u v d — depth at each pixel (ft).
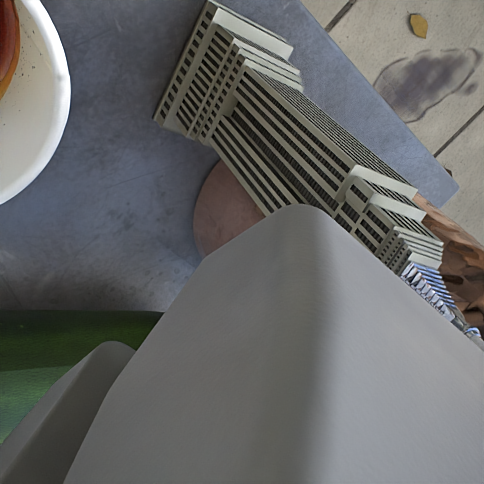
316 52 0.749
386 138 0.852
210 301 0.209
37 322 0.717
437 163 0.910
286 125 0.524
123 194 0.756
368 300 0.189
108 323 0.749
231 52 0.618
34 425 0.270
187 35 0.685
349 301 0.172
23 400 0.676
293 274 0.178
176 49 0.688
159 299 0.858
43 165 0.472
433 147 4.598
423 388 0.166
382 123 0.837
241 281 0.201
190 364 0.172
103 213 0.760
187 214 0.803
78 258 0.780
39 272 0.772
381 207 0.436
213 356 0.164
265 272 0.190
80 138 0.702
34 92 0.504
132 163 0.739
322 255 0.194
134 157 0.736
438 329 0.239
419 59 4.156
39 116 0.486
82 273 0.794
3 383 0.664
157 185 0.766
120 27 0.656
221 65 0.623
